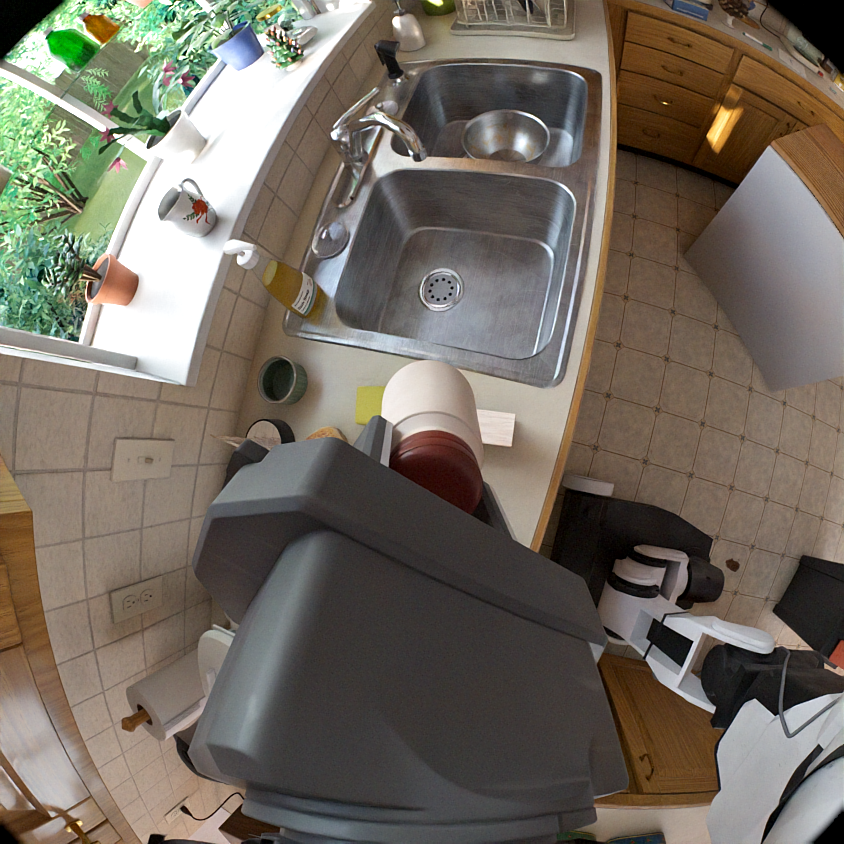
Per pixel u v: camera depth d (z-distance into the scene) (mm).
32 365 252
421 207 668
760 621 1036
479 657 53
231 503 57
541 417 495
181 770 567
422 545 64
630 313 1249
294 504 55
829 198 365
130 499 440
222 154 496
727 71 450
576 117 567
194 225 444
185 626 595
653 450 1227
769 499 1060
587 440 1302
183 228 440
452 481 117
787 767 117
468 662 51
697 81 580
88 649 362
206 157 511
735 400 1119
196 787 619
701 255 1058
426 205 657
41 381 269
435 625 53
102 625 395
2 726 62
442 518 75
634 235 1231
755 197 621
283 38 380
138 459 438
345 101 578
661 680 509
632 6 394
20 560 115
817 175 367
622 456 1262
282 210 570
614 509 1119
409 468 116
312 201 611
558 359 486
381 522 62
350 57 509
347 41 469
